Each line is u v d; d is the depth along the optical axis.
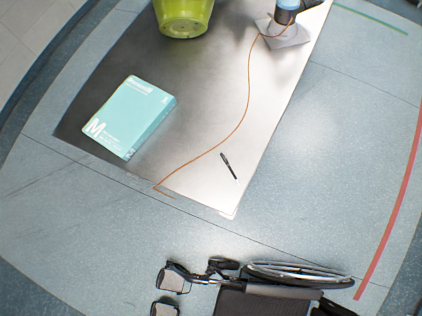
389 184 1.854
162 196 1.934
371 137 1.951
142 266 1.818
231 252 1.813
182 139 1.074
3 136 2.147
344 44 2.169
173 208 1.909
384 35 2.185
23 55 2.027
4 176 2.049
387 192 1.841
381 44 2.159
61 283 1.805
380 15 2.251
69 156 2.052
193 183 1.029
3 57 1.839
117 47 1.210
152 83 1.145
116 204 1.937
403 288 1.647
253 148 1.049
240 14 1.218
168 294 1.760
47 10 1.987
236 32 1.189
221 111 1.094
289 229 1.827
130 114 1.046
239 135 1.065
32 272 1.833
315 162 1.931
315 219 1.832
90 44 2.321
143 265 1.820
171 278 1.607
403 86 2.043
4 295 1.786
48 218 1.937
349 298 1.671
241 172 1.029
